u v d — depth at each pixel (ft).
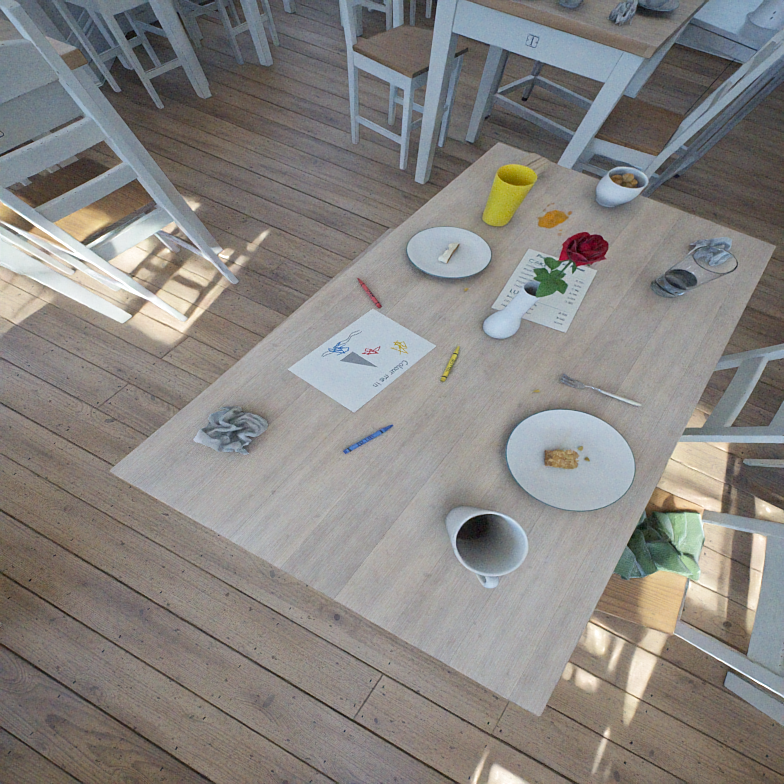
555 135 6.211
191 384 4.000
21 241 3.804
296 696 2.988
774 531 1.988
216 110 5.879
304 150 5.641
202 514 1.320
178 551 3.350
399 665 3.117
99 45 5.878
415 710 3.003
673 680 3.206
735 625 3.411
